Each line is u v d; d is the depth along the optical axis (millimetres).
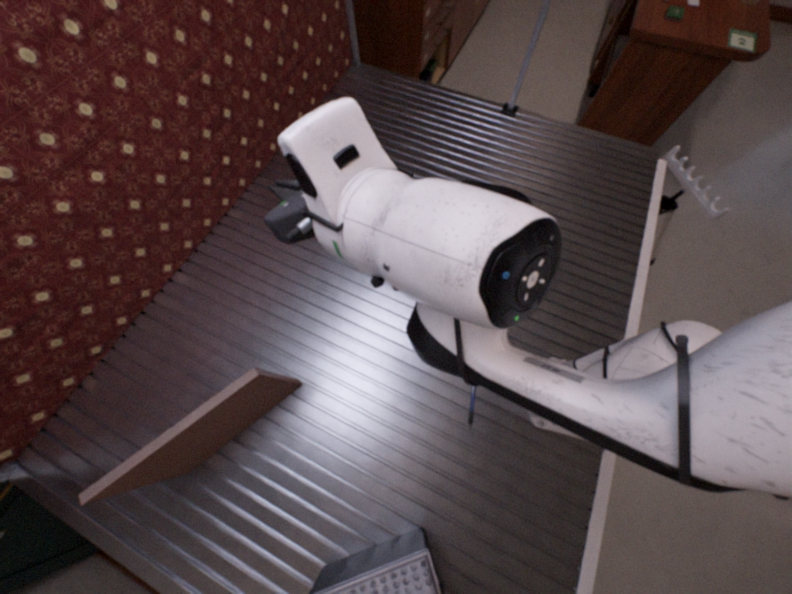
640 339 428
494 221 144
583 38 2693
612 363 402
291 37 911
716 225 1900
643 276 852
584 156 1034
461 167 1014
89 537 626
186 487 659
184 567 605
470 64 2562
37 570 928
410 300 827
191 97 719
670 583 1224
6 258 541
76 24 506
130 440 708
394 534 631
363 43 1873
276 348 790
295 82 996
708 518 1307
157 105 661
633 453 173
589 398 192
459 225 149
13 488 779
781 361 127
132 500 651
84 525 634
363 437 695
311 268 869
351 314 813
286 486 658
